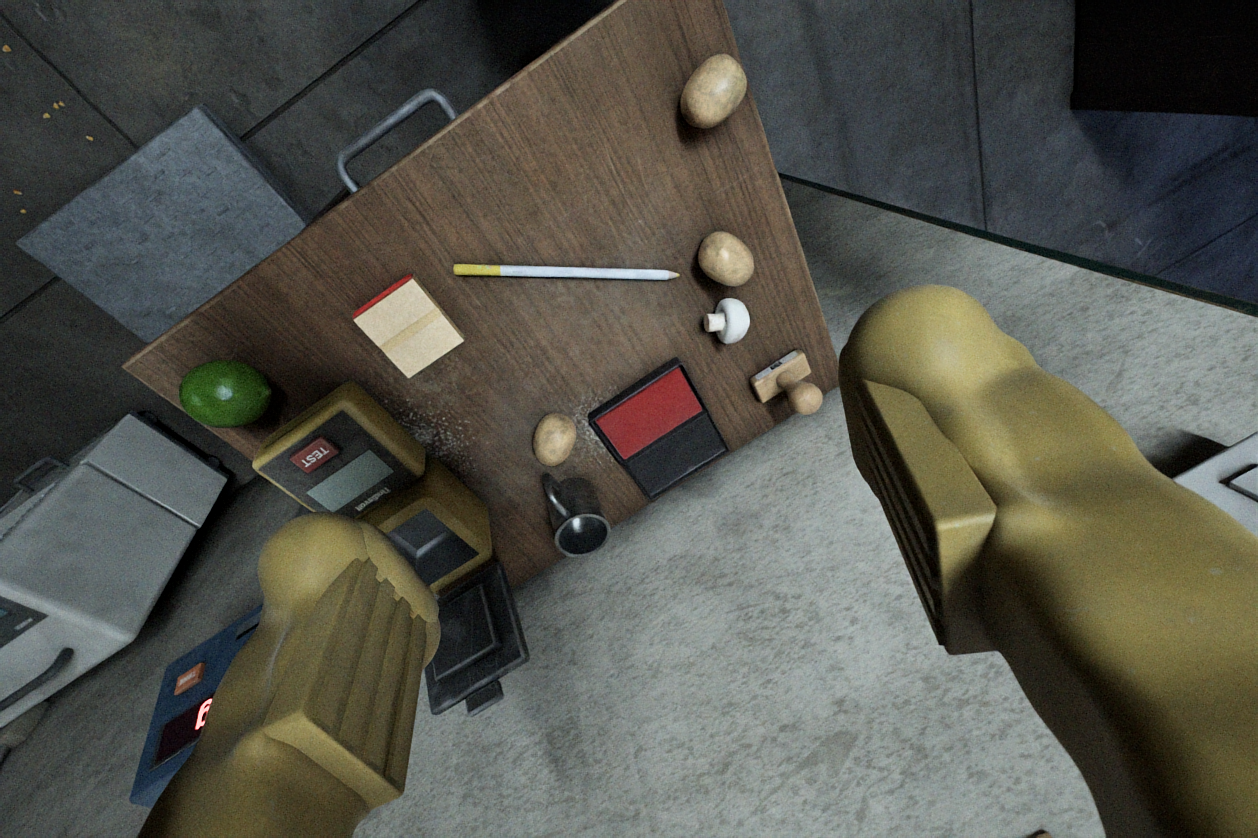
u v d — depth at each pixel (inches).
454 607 19.67
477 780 20.33
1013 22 52.89
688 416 22.41
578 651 22.02
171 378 16.99
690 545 22.82
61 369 47.98
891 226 30.90
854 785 14.57
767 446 24.39
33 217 41.93
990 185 62.01
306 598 3.18
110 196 39.81
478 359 19.30
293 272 16.26
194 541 54.07
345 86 42.38
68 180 41.27
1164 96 50.99
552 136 16.09
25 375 47.54
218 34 39.03
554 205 17.16
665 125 16.71
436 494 18.90
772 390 22.66
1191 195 70.47
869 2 48.67
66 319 46.05
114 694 40.13
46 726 42.21
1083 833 12.03
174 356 16.67
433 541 22.20
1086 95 57.07
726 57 14.91
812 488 21.68
